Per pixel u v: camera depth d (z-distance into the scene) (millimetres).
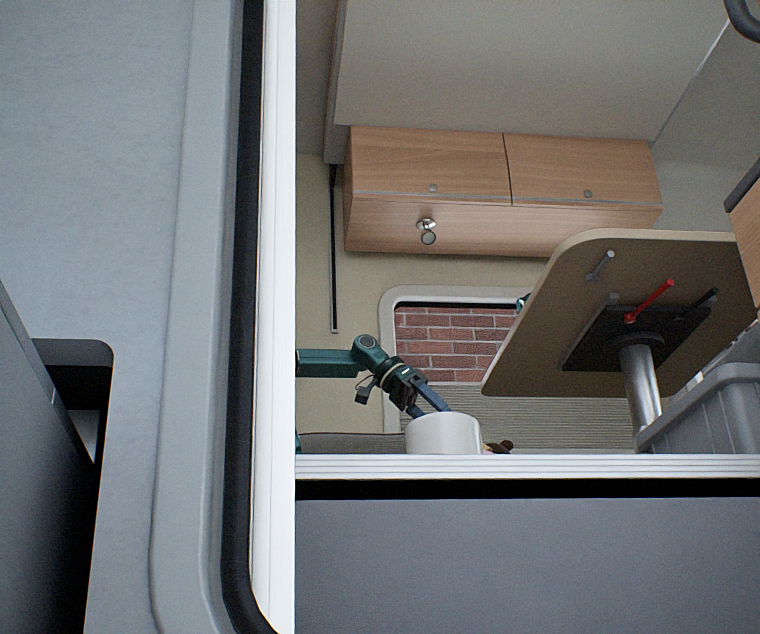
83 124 535
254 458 501
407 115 2962
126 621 402
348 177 3013
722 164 3587
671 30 2673
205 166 527
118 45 570
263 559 473
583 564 760
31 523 375
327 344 3023
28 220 498
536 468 793
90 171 519
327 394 2933
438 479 778
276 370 534
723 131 3422
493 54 2728
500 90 2874
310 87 3086
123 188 516
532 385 2447
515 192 2931
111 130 536
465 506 771
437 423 1229
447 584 736
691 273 1928
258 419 511
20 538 359
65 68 555
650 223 3059
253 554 474
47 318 470
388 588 729
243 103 579
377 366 1601
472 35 2654
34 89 543
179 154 534
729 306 2077
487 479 785
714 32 2688
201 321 476
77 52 562
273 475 502
